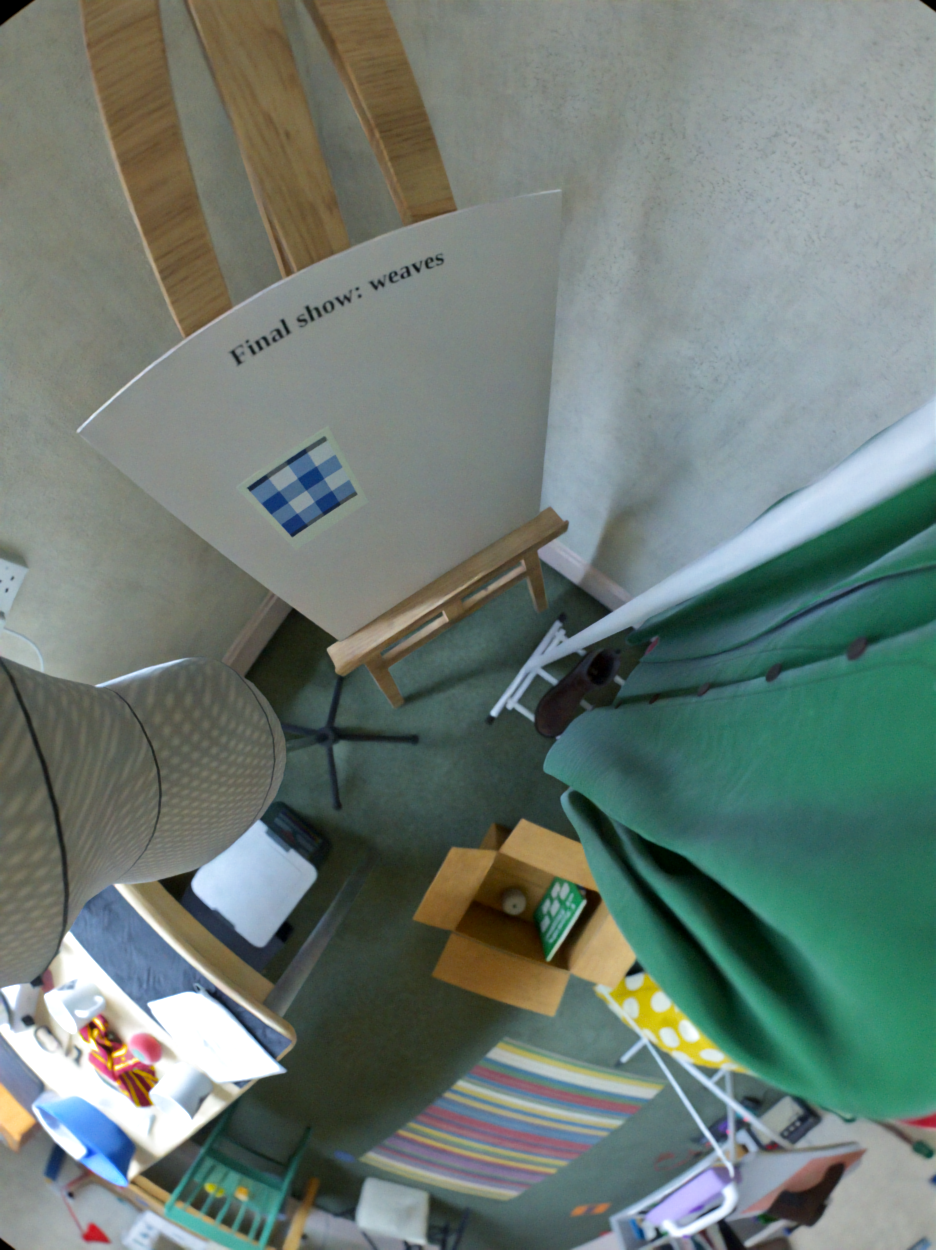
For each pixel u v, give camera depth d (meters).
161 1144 0.315
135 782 0.293
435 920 0.987
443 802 1.330
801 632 0.302
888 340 0.245
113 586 0.667
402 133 0.151
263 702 0.553
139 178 0.095
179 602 0.892
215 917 1.130
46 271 0.216
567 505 1.066
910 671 0.148
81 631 0.635
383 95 0.120
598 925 1.026
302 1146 0.911
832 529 0.303
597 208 0.342
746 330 0.375
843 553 0.311
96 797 0.227
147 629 0.830
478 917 1.156
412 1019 1.194
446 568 0.739
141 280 0.349
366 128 0.144
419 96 0.128
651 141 0.224
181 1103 0.294
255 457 0.328
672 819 0.296
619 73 0.159
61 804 0.178
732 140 0.176
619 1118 1.081
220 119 0.223
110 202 0.217
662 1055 1.154
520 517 0.736
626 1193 0.935
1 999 0.284
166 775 0.345
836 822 0.154
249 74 0.072
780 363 0.379
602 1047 1.171
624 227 0.349
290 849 1.051
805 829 0.169
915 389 0.259
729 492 0.641
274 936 1.130
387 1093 1.118
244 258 0.462
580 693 1.140
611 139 0.243
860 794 0.154
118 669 0.794
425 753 1.353
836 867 0.127
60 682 0.259
